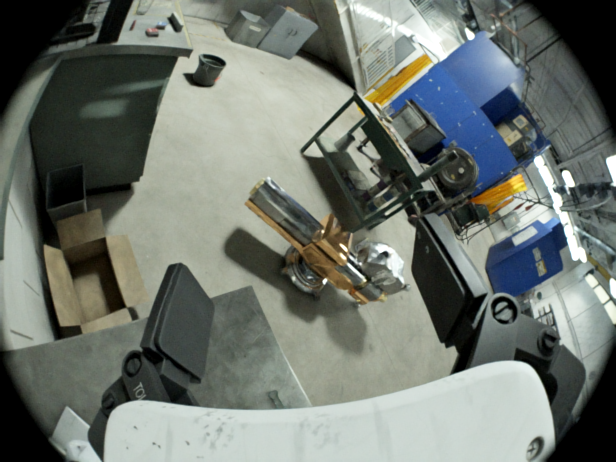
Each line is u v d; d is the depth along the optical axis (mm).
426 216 81
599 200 3821
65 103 464
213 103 1969
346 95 4502
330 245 1359
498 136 2646
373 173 3256
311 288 1634
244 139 1993
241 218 1620
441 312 72
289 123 2557
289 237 1436
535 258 4470
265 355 526
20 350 164
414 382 1906
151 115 829
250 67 2741
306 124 2777
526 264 4696
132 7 534
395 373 1815
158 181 1340
